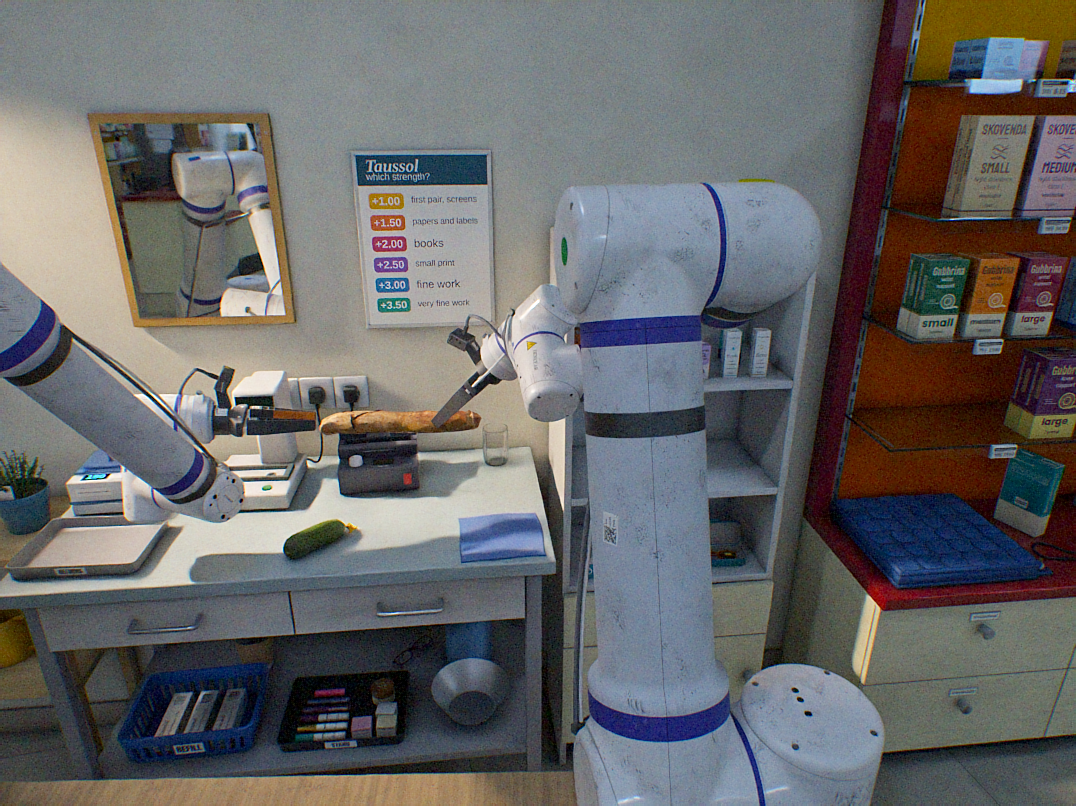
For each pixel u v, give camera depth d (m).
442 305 1.842
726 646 1.967
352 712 1.873
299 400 1.897
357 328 1.851
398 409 1.946
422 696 1.928
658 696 0.765
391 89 1.651
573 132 1.730
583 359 0.793
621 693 0.779
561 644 1.927
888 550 1.887
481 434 2.001
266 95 1.628
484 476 1.865
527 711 1.733
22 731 2.192
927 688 1.946
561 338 1.364
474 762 2.098
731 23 1.678
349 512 1.701
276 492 1.695
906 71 1.739
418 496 1.770
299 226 1.741
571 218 0.741
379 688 1.889
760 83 1.734
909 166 1.828
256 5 1.560
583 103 1.708
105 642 1.513
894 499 2.127
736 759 0.799
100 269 1.728
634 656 0.774
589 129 1.731
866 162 1.796
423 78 1.650
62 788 1.071
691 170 1.794
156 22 1.552
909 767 2.087
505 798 1.058
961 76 1.588
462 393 1.477
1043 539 2.042
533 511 1.707
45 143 1.615
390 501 1.748
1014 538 2.046
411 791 1.068
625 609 0.774
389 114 1.670
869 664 1.889
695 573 0.772
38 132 1.605
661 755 0.762
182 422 1.310
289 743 1.743
